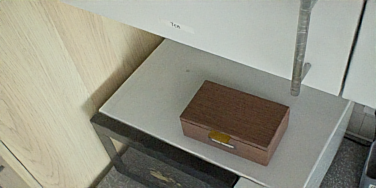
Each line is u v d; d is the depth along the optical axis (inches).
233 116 33.13
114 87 42.69
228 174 33.26
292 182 32.23
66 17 33.52
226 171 33.44
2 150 33.39
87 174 44.71
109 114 38.10
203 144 35.12
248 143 31.68
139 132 36.61
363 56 20.26
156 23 26.91
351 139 45.68
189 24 25.26
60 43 34.06
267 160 32.54
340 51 20.76
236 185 32.62
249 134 31.96
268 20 21.68
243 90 38.23
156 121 37.06
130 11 27.40
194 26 25.16
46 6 31.42
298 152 33.76
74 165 42.12
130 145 37.33
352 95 22.65
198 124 33.10
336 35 20.14
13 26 29.66
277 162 33.40
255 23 22.33
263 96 37.58
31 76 32.84
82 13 34.84
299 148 33.98
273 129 32.02
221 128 32.55
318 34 20.67
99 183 45.75
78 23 34.89
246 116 33.01
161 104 38.18
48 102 35.53
